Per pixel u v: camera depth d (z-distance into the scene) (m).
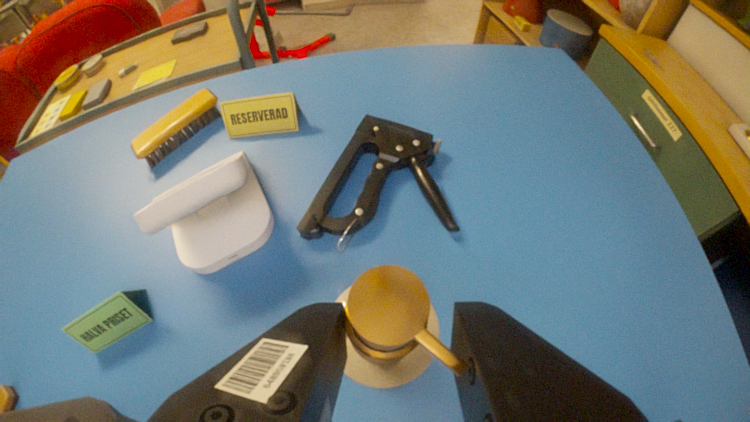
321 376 0.072
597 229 0.323
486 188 0.352
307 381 0.065
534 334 0.079
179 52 0.616
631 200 0.344
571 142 0.394
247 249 0.305
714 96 0.480
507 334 0.081
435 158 0.374
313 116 0.413
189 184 0.229
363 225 0.313
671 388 0.217
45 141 0.505
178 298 0.286
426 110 0.417
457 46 0.512
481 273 0.301
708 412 0.192
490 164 0.370
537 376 0.061
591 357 0.250
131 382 0.236
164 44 0.653
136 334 0.263
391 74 0.461
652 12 0.564
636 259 0.301
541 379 0.059
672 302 0.268
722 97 0.485
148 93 0.527
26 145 0.485
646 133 0.569
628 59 0.552
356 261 0.309
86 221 0.334
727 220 0.382
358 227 0.311
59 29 0.670
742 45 0.380
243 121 0.382
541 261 0.305
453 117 0.411
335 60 0.484
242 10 0.715
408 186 0.353
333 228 0.307
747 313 0.461
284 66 0.480
